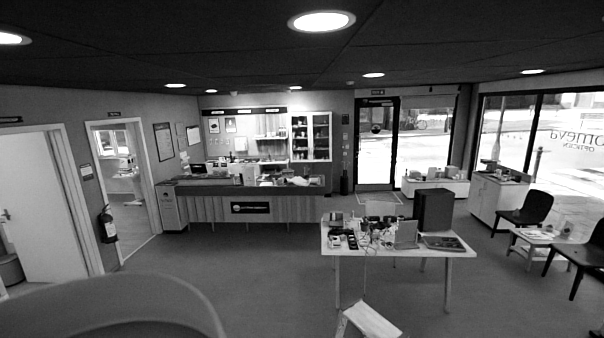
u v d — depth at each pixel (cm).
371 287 310.7
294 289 312.3
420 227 285.5
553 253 305.8
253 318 272.1
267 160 603.0
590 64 263.8
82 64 155.4
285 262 366.2
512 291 295.7
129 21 83.2
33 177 300.6
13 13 73.0
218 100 607.5
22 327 49.5
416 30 107.5
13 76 193.4
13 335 49.0
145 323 56.9
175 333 54.1
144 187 441.2
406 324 257.7
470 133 564.3
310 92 585.6
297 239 427.0
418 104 576.0
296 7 76.7
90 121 324.5
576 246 299.8
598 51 181.5
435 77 352.5
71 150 300.6
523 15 92.8
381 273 335.1
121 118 377.0
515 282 309.8
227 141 626.7
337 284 276.0
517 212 378.1
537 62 230.6
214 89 423.3
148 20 83.0
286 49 134.0
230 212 440.5
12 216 317.8
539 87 385.4
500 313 266.5
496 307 274.2
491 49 157.8
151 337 53.3
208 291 314.5
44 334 52.4
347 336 247.0
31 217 315.9
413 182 559.4
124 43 110.4
